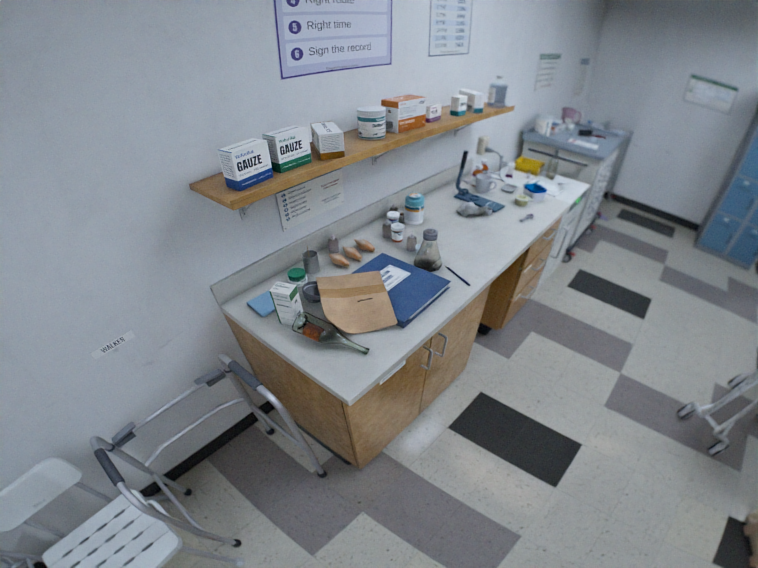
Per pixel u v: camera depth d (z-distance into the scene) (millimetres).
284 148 966
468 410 1879
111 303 956
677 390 1895
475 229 1663
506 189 1999
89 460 1093
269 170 961
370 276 1337
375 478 1586
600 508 1403
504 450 1687
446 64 1522
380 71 1274
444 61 1500
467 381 2027
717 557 1091
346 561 1269
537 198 1872
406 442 1738
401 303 1234
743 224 2660
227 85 898
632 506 1388
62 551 847
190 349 1276
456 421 1828
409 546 1326
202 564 1205
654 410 1804
